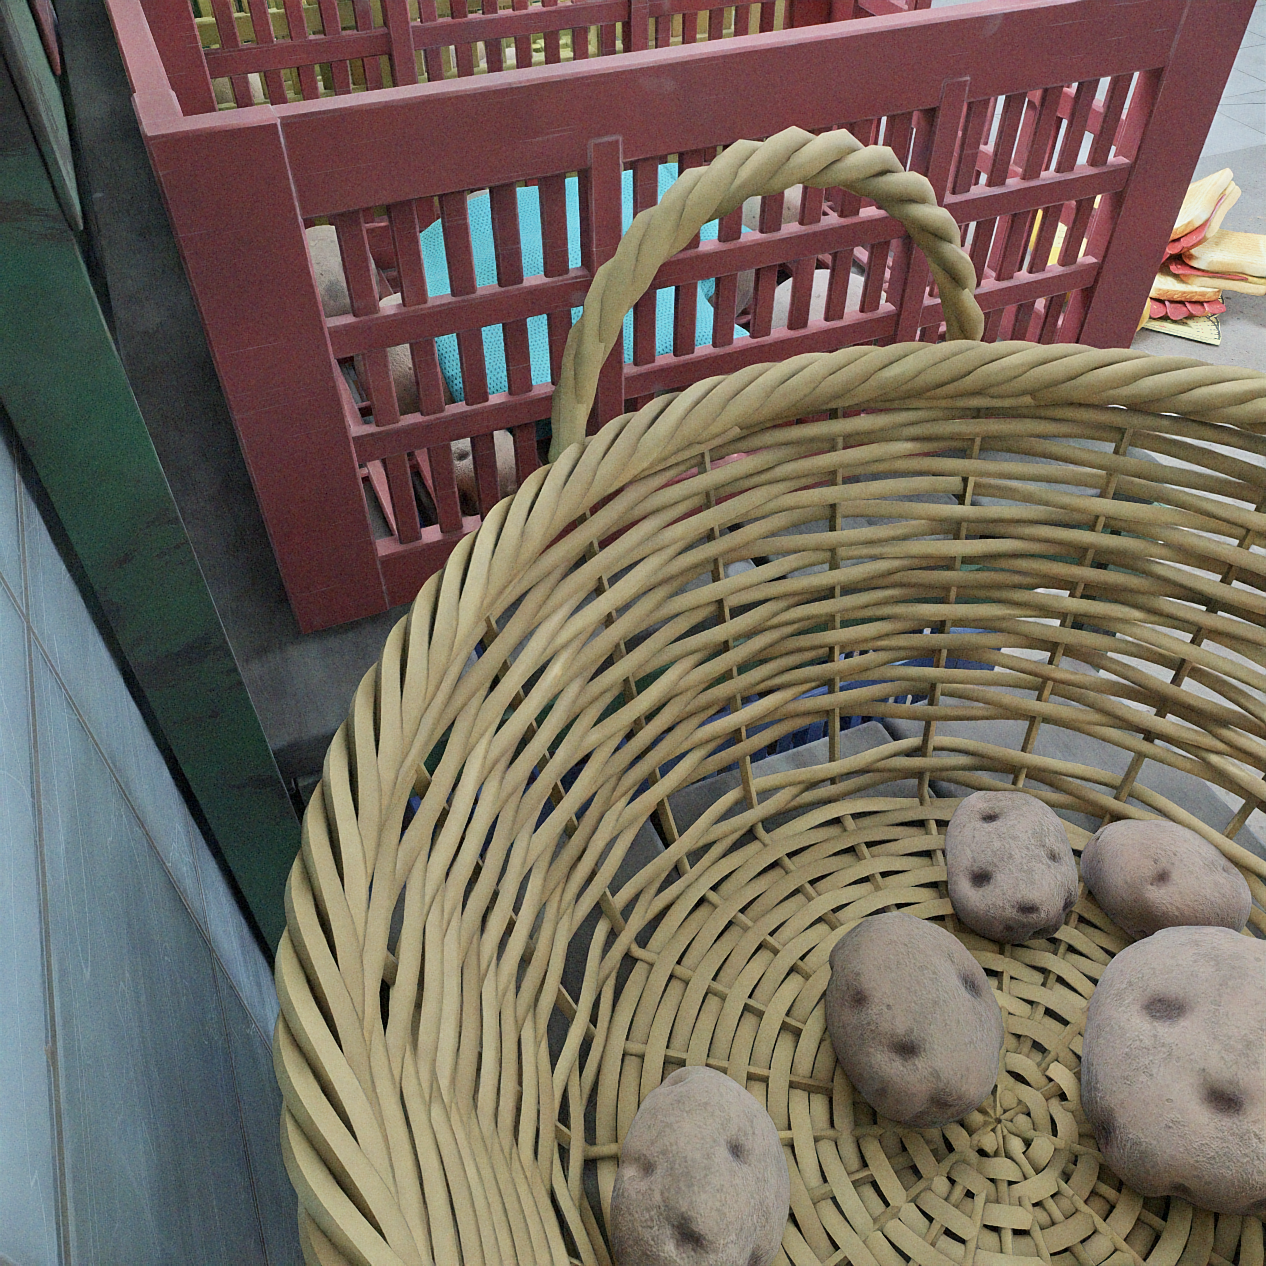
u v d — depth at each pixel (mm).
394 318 358
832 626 360
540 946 296
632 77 336
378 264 634
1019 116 408
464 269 360
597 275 271
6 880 183
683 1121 261
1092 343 504
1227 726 350
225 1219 261
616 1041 326
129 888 268
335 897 190
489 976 269
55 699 253
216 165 304
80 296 264
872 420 323
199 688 361
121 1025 224
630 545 303
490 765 272
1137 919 331
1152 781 404
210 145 300
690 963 348
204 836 417
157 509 311
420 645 233
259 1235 294
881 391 315
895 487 337
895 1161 304
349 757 217
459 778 453
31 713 229
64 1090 179
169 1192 221
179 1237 219
